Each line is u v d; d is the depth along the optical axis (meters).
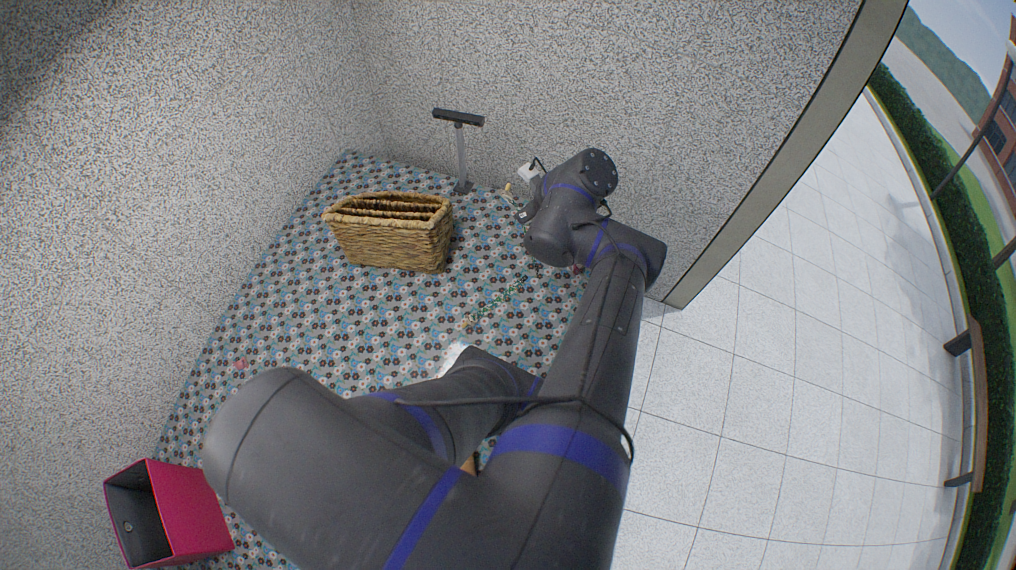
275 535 0.153
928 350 1.906
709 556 1.383
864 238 2.476
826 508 1.426
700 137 1.143
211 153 0.882
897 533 1.193
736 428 1.717
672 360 1.913
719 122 1.059
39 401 0.376
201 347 1.066
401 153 1.859
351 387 1.000
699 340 1.972
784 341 1.971
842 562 1.214
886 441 1.577
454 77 1.336
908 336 1.981
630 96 1.135
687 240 1.591
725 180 1.238
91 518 0.498
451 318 1.119
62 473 0.418
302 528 0.150
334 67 1.241
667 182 1.378
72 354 0.522
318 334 1.073
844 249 2.384
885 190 2.920
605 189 0.663
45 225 0.384
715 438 1.696
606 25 0.950
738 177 1.198
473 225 1.288
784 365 1.893
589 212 0.641
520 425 0.263
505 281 1.186
